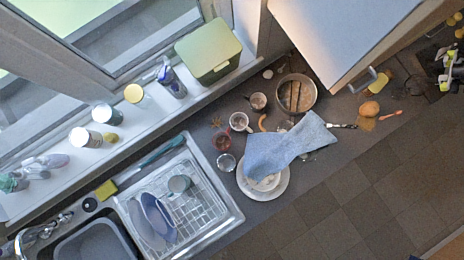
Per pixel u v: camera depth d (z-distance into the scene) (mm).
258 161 1195
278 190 1263
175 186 1267
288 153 1197
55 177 1126
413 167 2202
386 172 2199
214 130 1316
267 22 916
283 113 1323
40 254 1280
